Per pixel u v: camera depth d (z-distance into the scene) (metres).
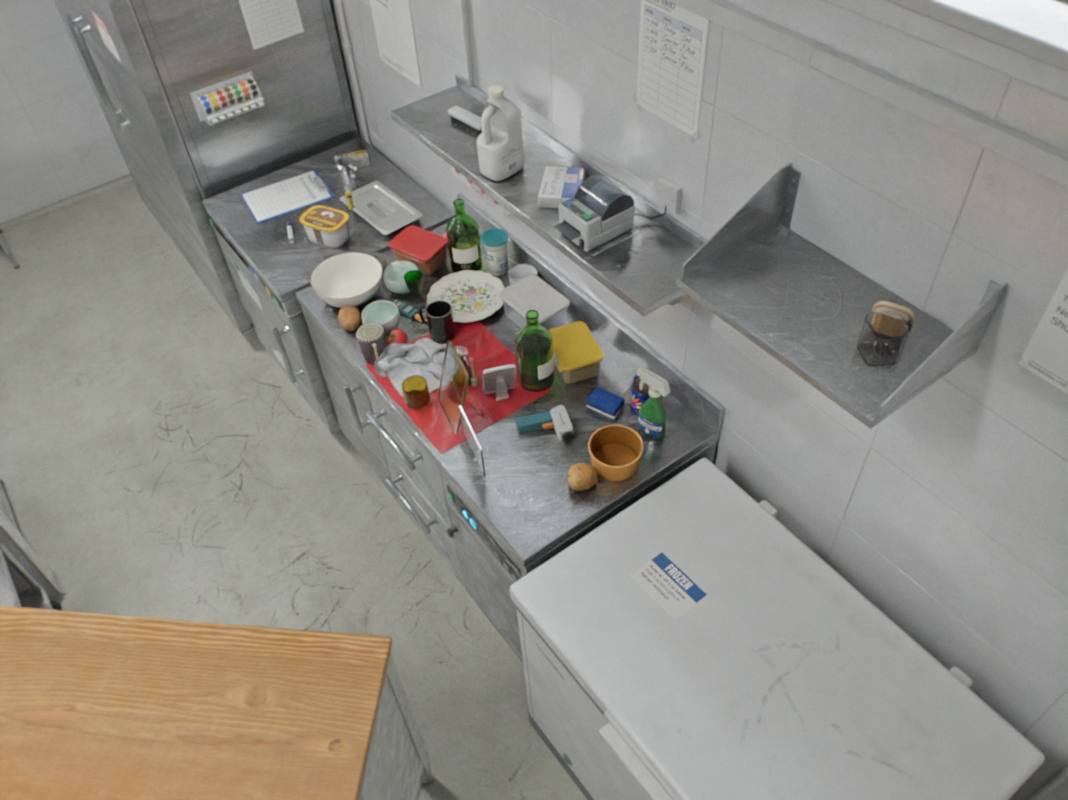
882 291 1.711
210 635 2.084
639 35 1.969
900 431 1.877
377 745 2.031
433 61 2.868
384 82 3.277
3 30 4.336
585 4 2.078
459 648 2.999
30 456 3.706
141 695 1.988
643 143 2.148
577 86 2.264
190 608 3.161
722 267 1.787
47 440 3.764
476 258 2.973
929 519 1.931
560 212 2.166
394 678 2.147
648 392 2.547
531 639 2.241
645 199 2.243
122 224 4.847
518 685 2.896
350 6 3.207
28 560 3.032
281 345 3.192
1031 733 1.980
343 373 2.977
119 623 2.118
